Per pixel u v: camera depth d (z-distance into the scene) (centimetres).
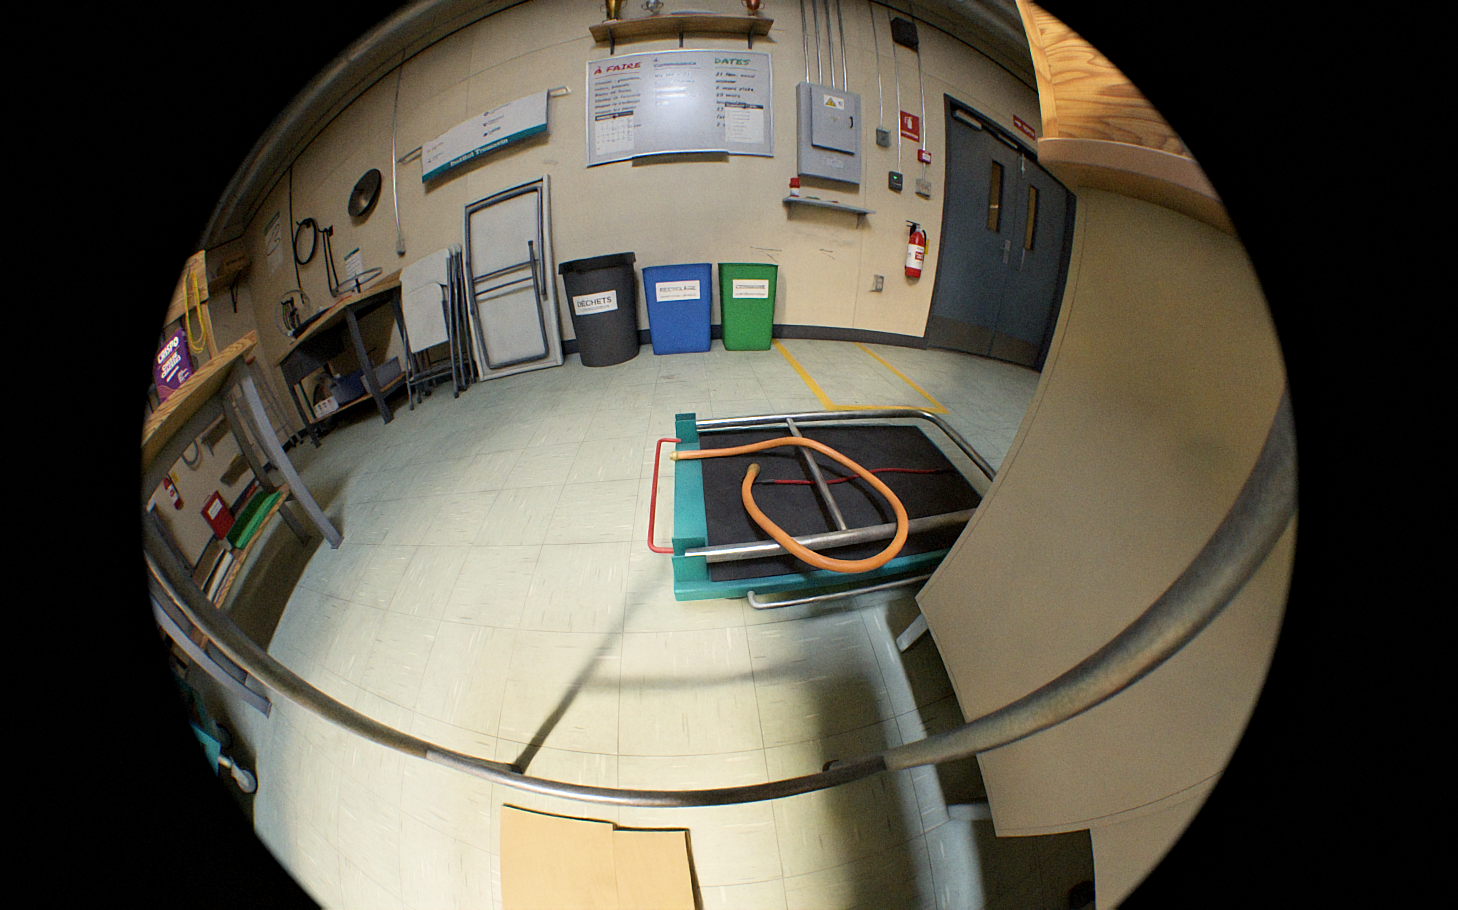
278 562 50.8
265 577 42.5
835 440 79.4
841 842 26.4
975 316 194.0
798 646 53.6
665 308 155.6
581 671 49.4
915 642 46.9
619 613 59.0
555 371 166.1
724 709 45.3
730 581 49.7
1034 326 193.2
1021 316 188.6
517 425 118.6
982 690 26.3
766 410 119.9
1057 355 17.1
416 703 37.3
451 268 125.8
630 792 20.4
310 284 84.2
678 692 47.6
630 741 40.6
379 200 77.0
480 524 76.3
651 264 161.3
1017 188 110.0
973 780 28.7
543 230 130.0
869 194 134.0
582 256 151.5
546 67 56.7
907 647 48.1
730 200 139.1
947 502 61.3
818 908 17.5
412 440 118.1
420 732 33.1
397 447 114.4
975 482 87.2
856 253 161.6
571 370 164.6
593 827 28.1
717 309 184.2
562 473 92.9
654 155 113.8
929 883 16.2
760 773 36.8
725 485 66.6
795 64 72.7
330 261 84.3
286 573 48.7
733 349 175.5
